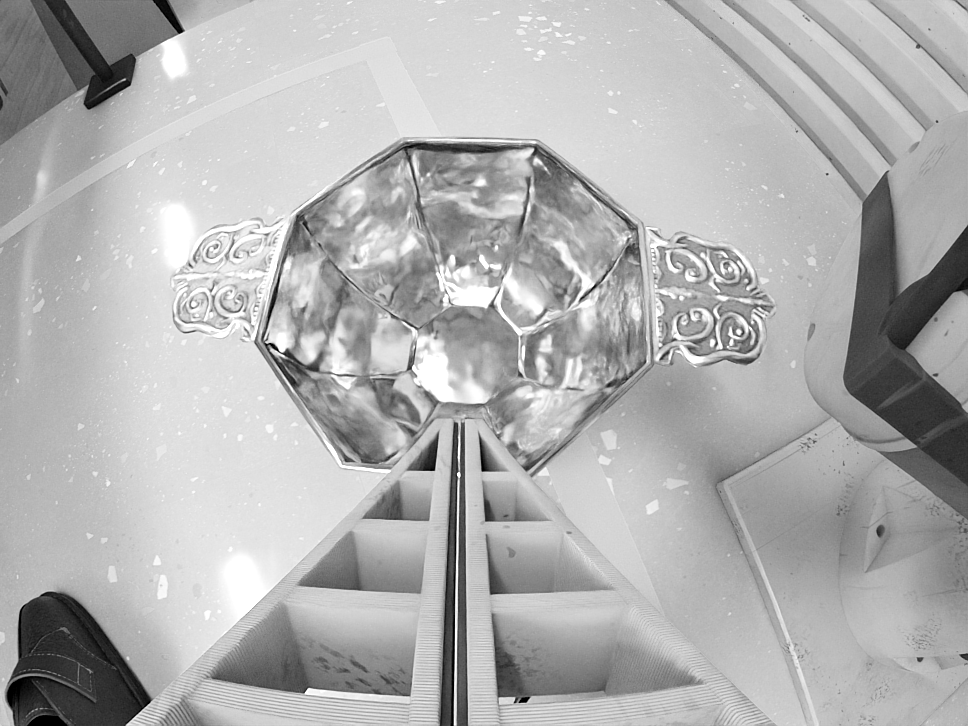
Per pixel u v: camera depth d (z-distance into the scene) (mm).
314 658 53
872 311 81
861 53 293
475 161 198
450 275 241
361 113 336
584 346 211
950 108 236
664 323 156
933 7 202
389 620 51
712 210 291
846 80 323
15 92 747
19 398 271
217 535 235
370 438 193
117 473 249
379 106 338
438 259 239
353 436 184
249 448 252
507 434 208
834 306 114
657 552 223
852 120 343
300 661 53
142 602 222
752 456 236
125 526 238
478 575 57
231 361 270
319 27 389
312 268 197
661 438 243
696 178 301
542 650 53
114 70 390
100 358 277
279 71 367
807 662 185
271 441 253
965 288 62
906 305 65
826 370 101
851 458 219
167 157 340
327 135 330
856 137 347
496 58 353
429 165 202
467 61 353
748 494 218
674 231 286
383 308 234
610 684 54
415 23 379
